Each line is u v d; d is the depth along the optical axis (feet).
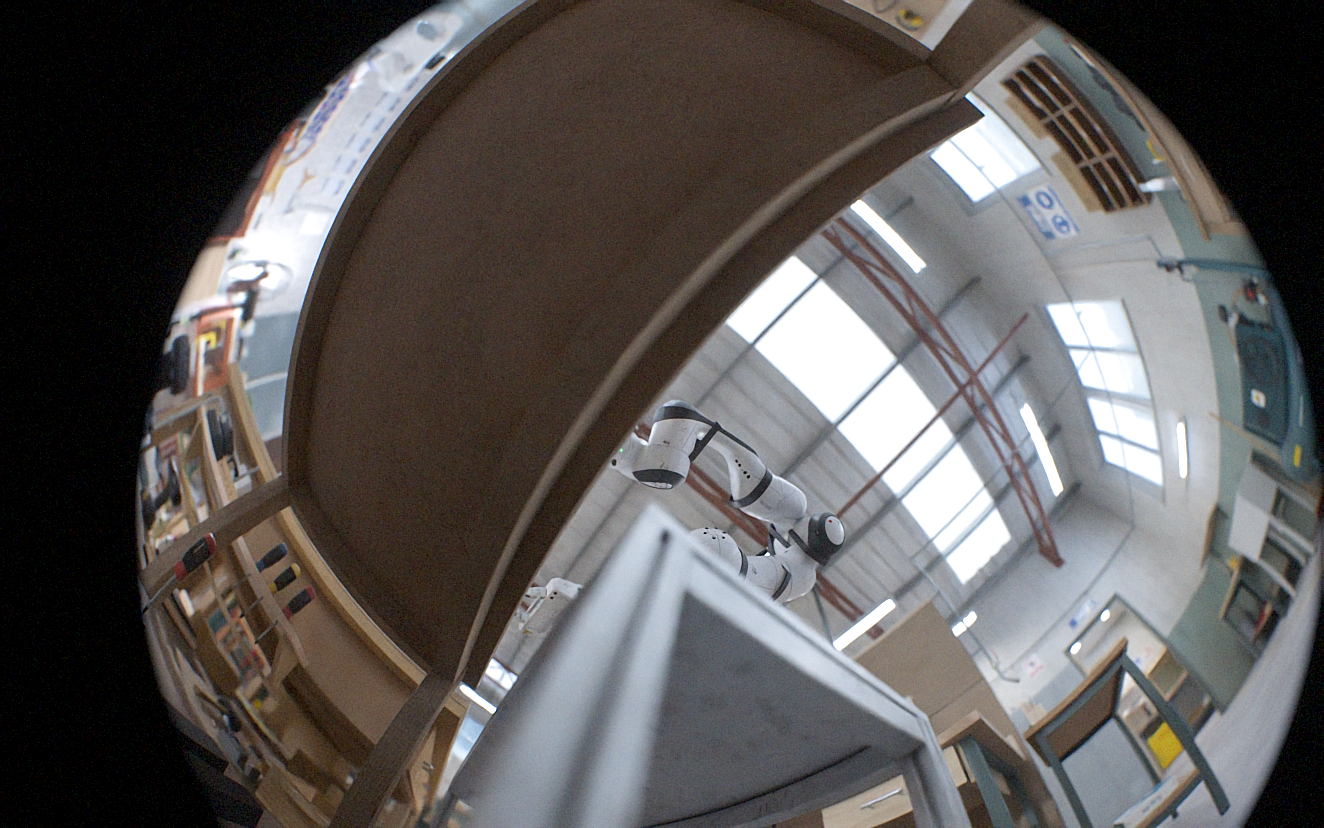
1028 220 3.858
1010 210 4.065
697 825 1.320
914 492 10.903
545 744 0.235
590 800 0.221
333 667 1.123
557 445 0.831
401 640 1.241
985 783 1.674
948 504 11.037
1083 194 1.676
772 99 0.494
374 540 1.174
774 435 10.292
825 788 1.044
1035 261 4.809
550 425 0.808
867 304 8.493
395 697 1.449
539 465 0.853
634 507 11.433
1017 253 5.153
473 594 1.054
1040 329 6.743
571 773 0.247
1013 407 9.382
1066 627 8.444
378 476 1.029
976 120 0.396
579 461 1.015
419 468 1.019
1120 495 7.435
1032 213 3.556
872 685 0.905
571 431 0.825
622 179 0.643
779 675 0.707
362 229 0.500
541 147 0.543
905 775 0.846
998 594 12.269
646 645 0.428
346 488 1.052
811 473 10.751
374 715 1.218
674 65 0.402
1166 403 3.312
